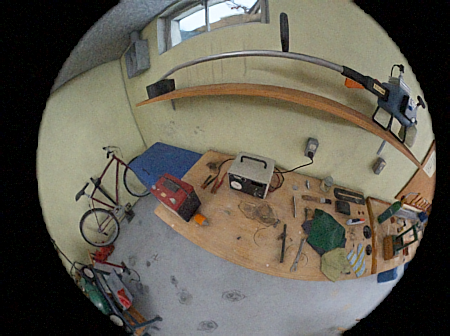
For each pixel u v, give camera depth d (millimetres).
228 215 526
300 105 458
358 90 251
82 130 464
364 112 289
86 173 603
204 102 663
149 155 961
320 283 593
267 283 752
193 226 479
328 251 312
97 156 753
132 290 418
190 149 1043
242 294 674
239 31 304
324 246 328
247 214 528
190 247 1075
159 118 947
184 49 433
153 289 558
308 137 540
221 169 757
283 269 317
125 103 950
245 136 716
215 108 665
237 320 411
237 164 568
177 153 955
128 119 1089
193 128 852
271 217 508
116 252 739
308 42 237
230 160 820
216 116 702
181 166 829
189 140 965
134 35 274
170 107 798
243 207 557
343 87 291
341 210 442
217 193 622
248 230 468
